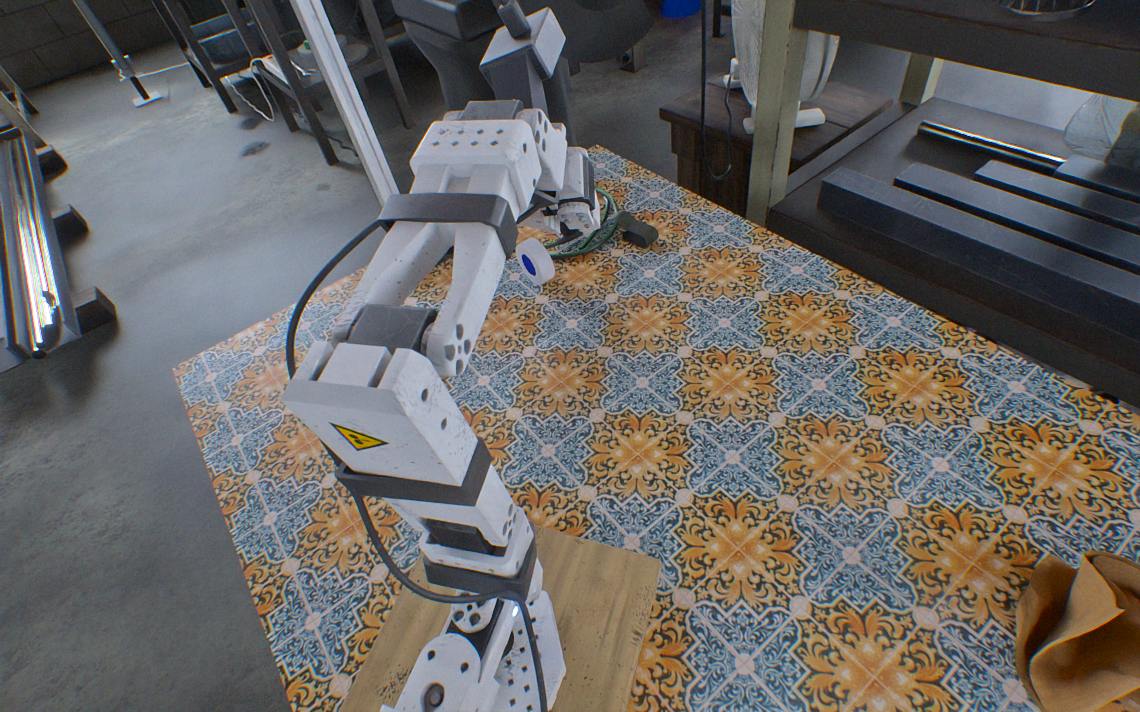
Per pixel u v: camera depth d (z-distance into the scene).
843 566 0.398
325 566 0.452
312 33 0.505
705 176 1.508
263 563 0.461
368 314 0.231
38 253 2.018
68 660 1.183
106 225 2.408
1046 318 0.775
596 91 2.616
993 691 0.340
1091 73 0.582
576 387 0.537
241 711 1.072
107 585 1.285
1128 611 0.337
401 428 0.205
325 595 0.436
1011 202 0.862
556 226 0.449
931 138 1.093
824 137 1.223
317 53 0.518
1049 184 0.878
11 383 1.803
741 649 0.373
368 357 0.206
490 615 0.327
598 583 0.400
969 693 0.341
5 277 1.957
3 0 3.555
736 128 1.298
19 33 3.668
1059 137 1.040
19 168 2.549
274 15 2.586
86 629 1.222
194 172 2.630
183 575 1.276
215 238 2.217
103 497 1.452
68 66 3.884
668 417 0.501
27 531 1.414
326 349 0.213
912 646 0.361
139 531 1.369
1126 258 0.757
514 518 0.311
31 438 1.628
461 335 0.231
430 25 1.207
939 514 0.413
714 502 0.442
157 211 2.429
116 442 1.573
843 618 0.377
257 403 0.580
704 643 0.378
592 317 0.596
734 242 0.645
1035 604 0.343
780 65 0.846
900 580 0.387
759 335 0.549
